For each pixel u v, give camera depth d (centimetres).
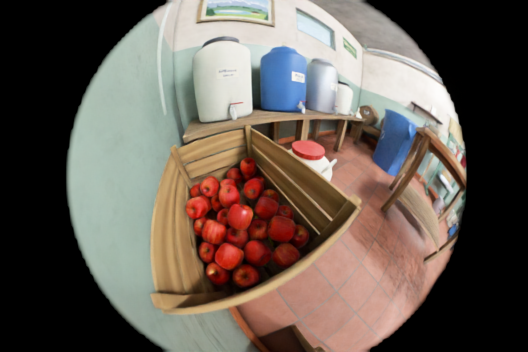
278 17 37.8
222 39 30.0
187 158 40.4
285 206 37.9
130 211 11.6
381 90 117.2
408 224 45.3
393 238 43.6
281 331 18.7
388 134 88.9
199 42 38.6
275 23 44.7
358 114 139.0
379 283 24.5
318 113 90.9
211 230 27.0
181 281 11.2
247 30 45.9
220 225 29.1
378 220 59.7
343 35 60.0
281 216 31.3
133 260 6.6
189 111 77.7
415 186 79.7
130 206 12.0
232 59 38.8
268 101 78.0
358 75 134.8
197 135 50.3
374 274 31.1
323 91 85.1
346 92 98.9
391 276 23.0
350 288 30.8
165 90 37.8
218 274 21.0
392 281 19.6
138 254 8.8
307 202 29.4
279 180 39.6
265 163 45.2
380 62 71.6
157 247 10.9
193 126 61.9
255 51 66.7
